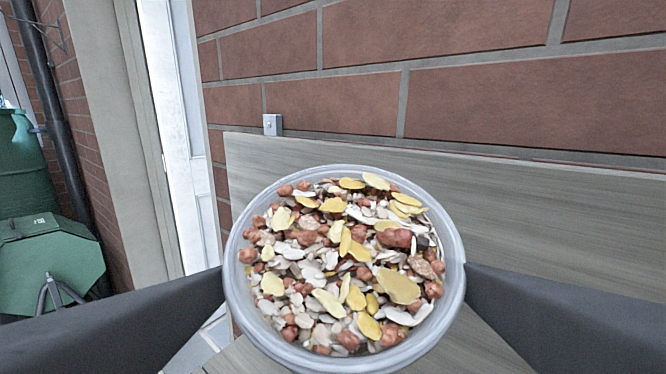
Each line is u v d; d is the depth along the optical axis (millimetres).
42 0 1106
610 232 164
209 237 1493
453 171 213
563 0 174
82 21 953
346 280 89
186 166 1305
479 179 203
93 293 1522
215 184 529
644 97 162
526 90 196
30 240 1043
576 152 187
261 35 354
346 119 301
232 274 101
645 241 155
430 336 73
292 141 321
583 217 170
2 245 987
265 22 344
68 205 1734
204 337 1502
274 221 105
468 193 210
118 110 1084
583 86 177
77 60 973
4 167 1229
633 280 162
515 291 63
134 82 1100
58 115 1307
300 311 82
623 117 169
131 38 1074
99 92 1026
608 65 168
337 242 95
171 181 1263
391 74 257
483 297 77
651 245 154
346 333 75
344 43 280
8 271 1011
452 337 247
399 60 249
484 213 206
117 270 1461
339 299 85
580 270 177
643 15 155
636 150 169
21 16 1160
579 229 173
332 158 288
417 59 239
